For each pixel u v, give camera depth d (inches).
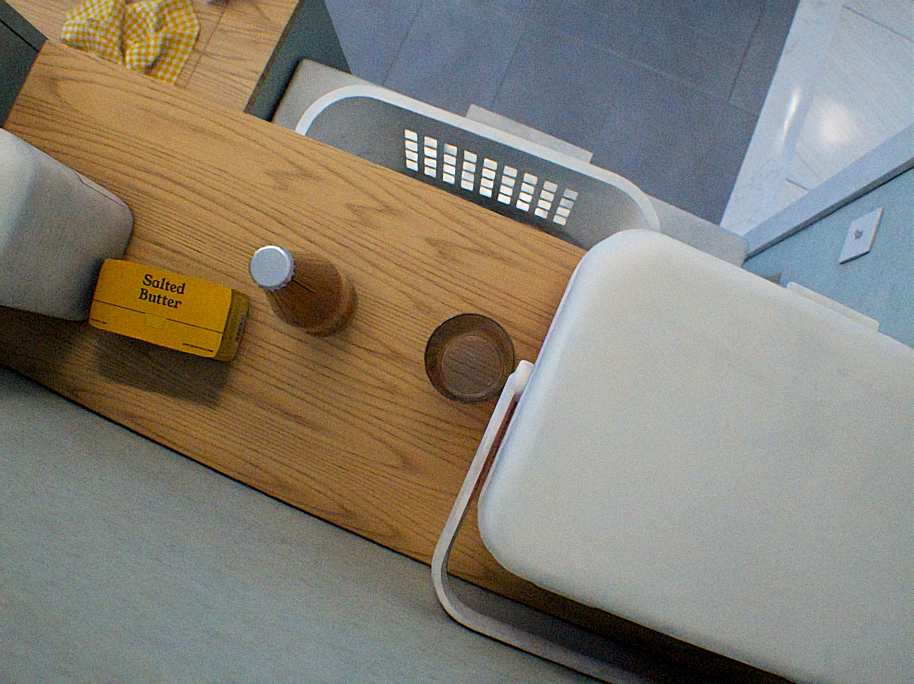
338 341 32.26
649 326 21.22
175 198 32.65
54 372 32.21
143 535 20.35
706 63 99.94
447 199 32.60
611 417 21.07
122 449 28.48
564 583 20.86
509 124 66.08
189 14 60.34
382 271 32.43
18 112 32.95
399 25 100.35
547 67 99.96
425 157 65.16
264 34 60.24
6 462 20.56
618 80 99.85
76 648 12.75
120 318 29.83
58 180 25.84
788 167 99.04
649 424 21.06
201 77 60.04
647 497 20.94
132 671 12.94
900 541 20.82
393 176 32.67
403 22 100.38
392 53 100.11
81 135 32.86
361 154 61.76
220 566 20.81
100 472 24.19
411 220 32.55
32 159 24.15
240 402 32.11
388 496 31.86
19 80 34.15
